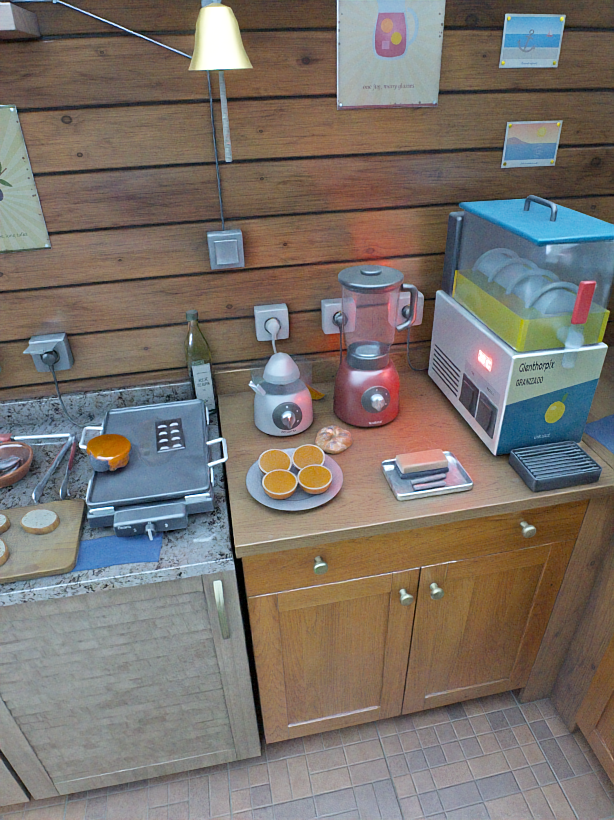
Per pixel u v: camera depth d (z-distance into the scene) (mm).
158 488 1112
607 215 1483
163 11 1064
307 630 1277
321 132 1238
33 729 1226
